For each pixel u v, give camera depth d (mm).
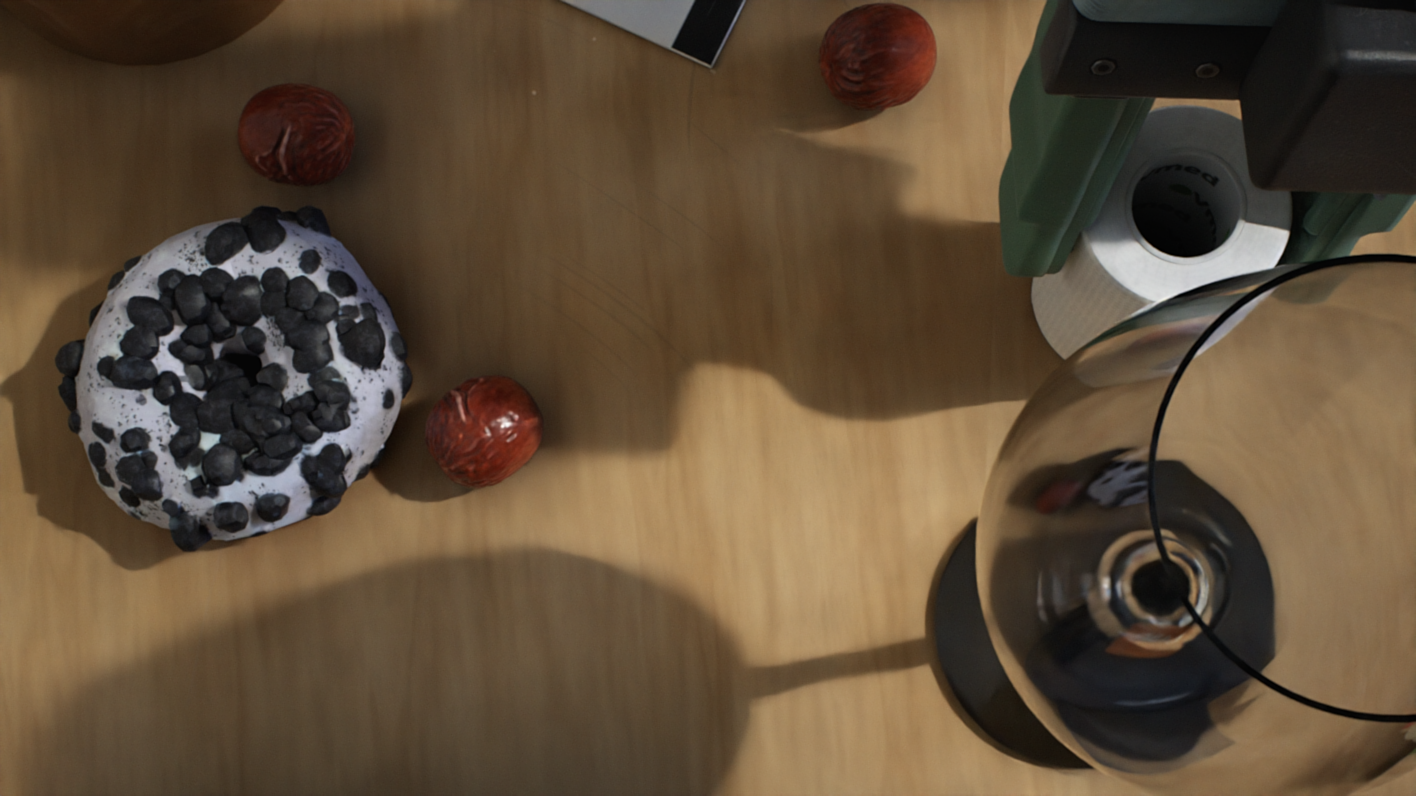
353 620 457
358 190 468
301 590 458
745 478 454
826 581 449
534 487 457
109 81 476
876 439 452
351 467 445
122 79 476
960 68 461
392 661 455
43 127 476
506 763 450
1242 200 376
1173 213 416
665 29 466
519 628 454
